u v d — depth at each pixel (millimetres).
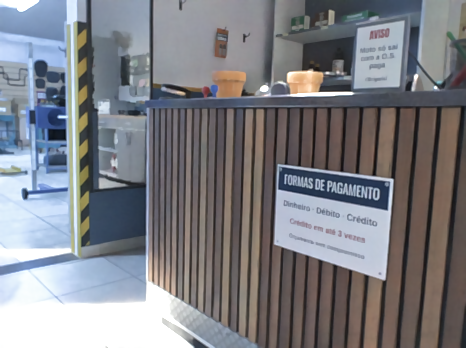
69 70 2363
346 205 921
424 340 811
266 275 1129
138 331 1611
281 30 3130
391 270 854
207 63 2891
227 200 1232
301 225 1021
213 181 1277
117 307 1809
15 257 2404
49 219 3304
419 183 800
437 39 2423
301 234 1022
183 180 1398
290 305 1072
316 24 2931
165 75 2668
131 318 1718
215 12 2889
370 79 871
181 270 1441
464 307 758
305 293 1041
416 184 804
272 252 1106
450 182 757
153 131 1528
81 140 2334
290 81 1606
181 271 1441
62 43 11742
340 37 3034
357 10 2946
